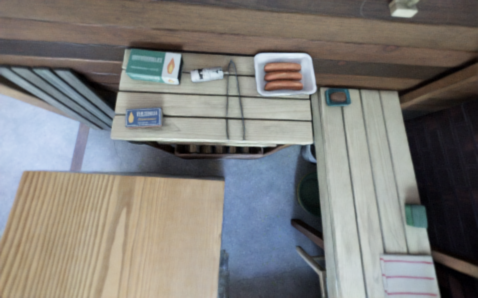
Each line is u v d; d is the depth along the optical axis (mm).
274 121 608
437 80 762
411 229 758
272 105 620
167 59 581
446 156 1149
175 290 462
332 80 828
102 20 514
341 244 721
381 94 896
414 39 574
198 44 606
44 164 1220
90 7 474
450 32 544
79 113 1083
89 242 471
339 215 746
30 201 481
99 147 1274
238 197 1276
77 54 664
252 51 638
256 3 458
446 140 1146
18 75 759
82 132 1287
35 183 491
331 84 865
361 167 801
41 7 476
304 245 1241
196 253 485
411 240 747
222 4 462
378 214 771
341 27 530
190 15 495
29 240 461
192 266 477
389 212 766
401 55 651
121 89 590
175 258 478
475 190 1009
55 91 858
